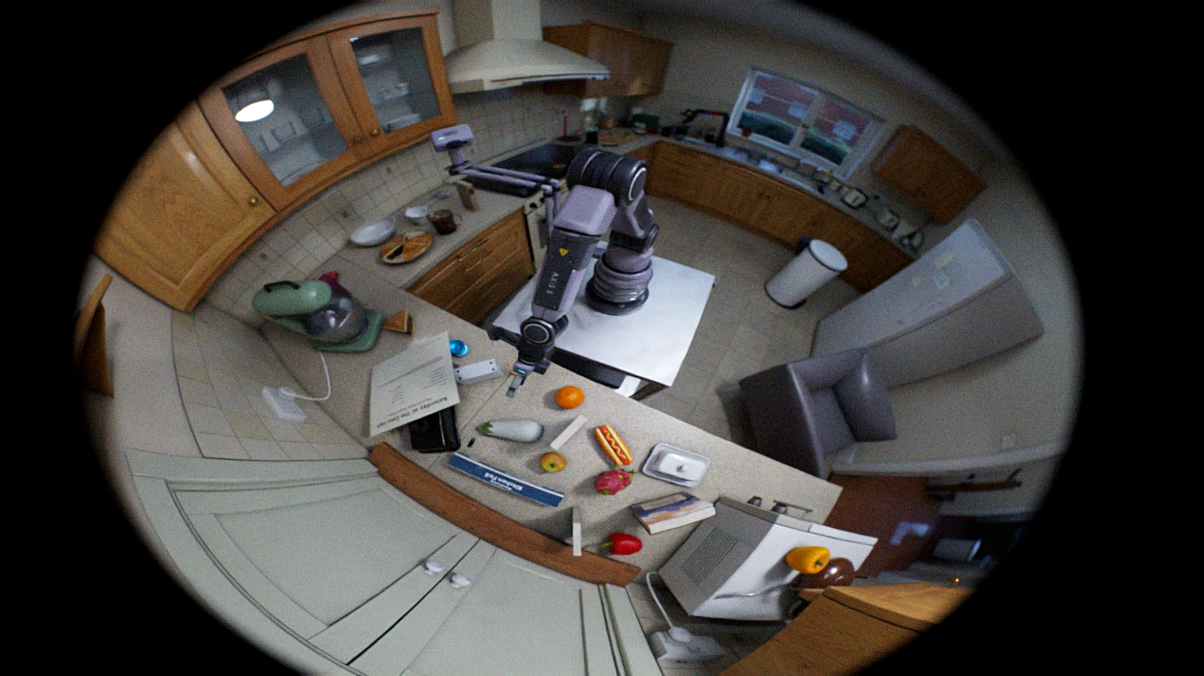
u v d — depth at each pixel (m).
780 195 1.814
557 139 1.654
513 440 0.737
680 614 0.367
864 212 1.550
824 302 2.114
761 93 1.177
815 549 0.305
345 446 0.615
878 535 1.101
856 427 1.107
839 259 1.448
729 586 0.330
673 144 1.835
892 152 0.806
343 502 0.387
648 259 0.689
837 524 1.238
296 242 0.823
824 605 0.125
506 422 0.711
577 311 0.917
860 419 1.071
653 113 1.876
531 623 0.254
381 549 0.311
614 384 1.484
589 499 0.669
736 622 0.318
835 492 0.643
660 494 0.676
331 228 0.941
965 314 0.571
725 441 0.743
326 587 0.140
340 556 0.227
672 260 2.213
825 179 1.614
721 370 1.794
